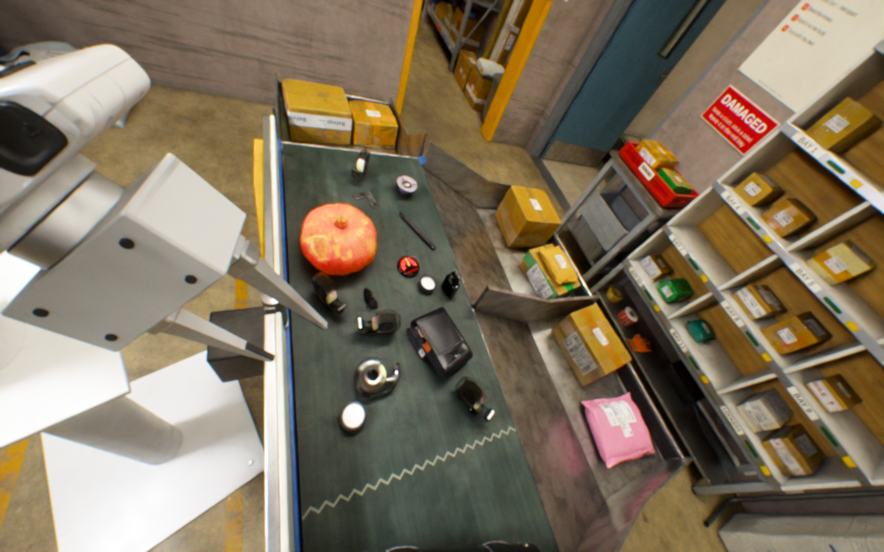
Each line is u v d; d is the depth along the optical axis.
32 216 0.145
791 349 1.386
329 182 0.875
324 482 0.508
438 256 0.878
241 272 0.217
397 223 0.888
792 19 1.501
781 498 1.586
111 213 0.164
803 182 1.493
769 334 1.452
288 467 0.453
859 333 1.166
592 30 2.481
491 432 0.659
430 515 0.538
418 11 2.020
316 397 0.571
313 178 0.861
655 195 1.780
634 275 1.942
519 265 1.267
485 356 0.756
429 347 0.667
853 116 1.204
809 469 1.360
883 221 1.296
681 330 1.771
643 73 2.837
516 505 0.599
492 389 0.715
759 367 1.687
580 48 2.594
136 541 0.902
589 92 2.813
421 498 0.547
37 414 0.443
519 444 0.668
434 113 2.975
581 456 0.888
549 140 3.355
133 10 1.602
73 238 0.158
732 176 1.517
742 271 1.724
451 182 1.197
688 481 1.761
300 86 1.135
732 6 2.794
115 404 0.710
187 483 1.004
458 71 3.528
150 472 0.987
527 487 0.625
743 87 1.681
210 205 0.201
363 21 1.966
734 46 1.703
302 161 0.880
